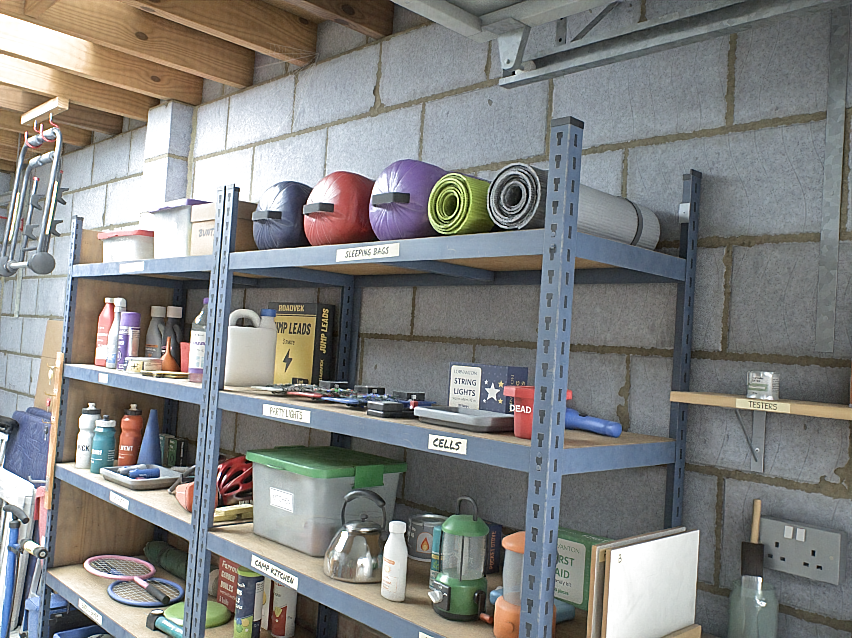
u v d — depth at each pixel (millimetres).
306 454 2050
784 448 1430
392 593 1556
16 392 4574
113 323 2729
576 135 1282
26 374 4471
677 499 1543
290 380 2403
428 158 2177
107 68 2971
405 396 1867
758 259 1490
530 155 1914
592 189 1467
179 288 3149
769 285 1472
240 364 2244
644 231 1568
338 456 2053
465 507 1980
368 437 1575
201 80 3240
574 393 1769
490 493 1924
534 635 1244
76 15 2504
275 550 1868
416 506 2107
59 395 2803
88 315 2910
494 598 1566
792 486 1415
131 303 3022
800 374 1419
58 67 2862
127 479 2448
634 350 1667
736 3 1324
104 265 2617
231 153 2970
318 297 2500
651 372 1634
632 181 1702
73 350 2875
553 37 1890
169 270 2268
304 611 2429
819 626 1365
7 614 3106
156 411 2800
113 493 2428
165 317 3119
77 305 2882
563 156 1274
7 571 3110
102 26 2562
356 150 2415
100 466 2674
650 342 1641
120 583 2668
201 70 2808
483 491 1941
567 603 1530
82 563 2914
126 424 2815
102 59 2958
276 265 1865
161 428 3118
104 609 2450
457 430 1444
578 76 1827
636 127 1705
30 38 2781
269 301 2704
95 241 2922
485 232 1483
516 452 1301
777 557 1390
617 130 1739
